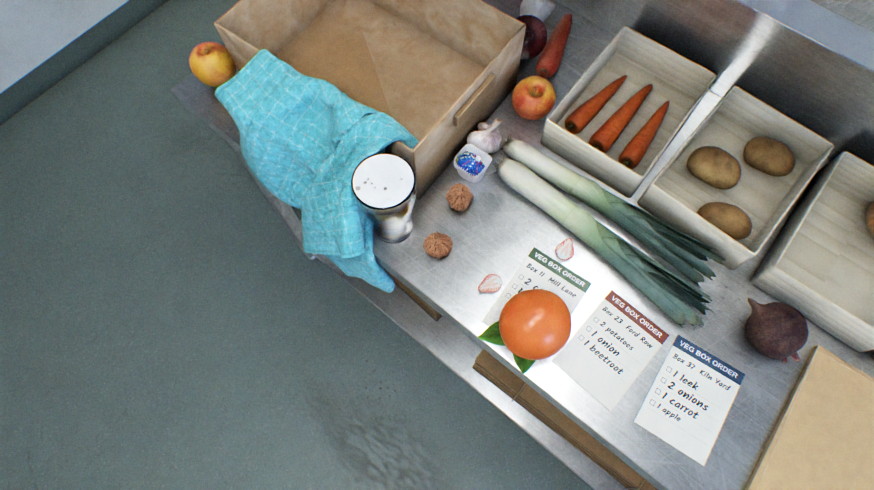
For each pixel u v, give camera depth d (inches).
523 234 34.64
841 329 30.99
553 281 33.33
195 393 64.77
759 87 36.01
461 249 34.28
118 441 62.77
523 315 28.41
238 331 67.61
